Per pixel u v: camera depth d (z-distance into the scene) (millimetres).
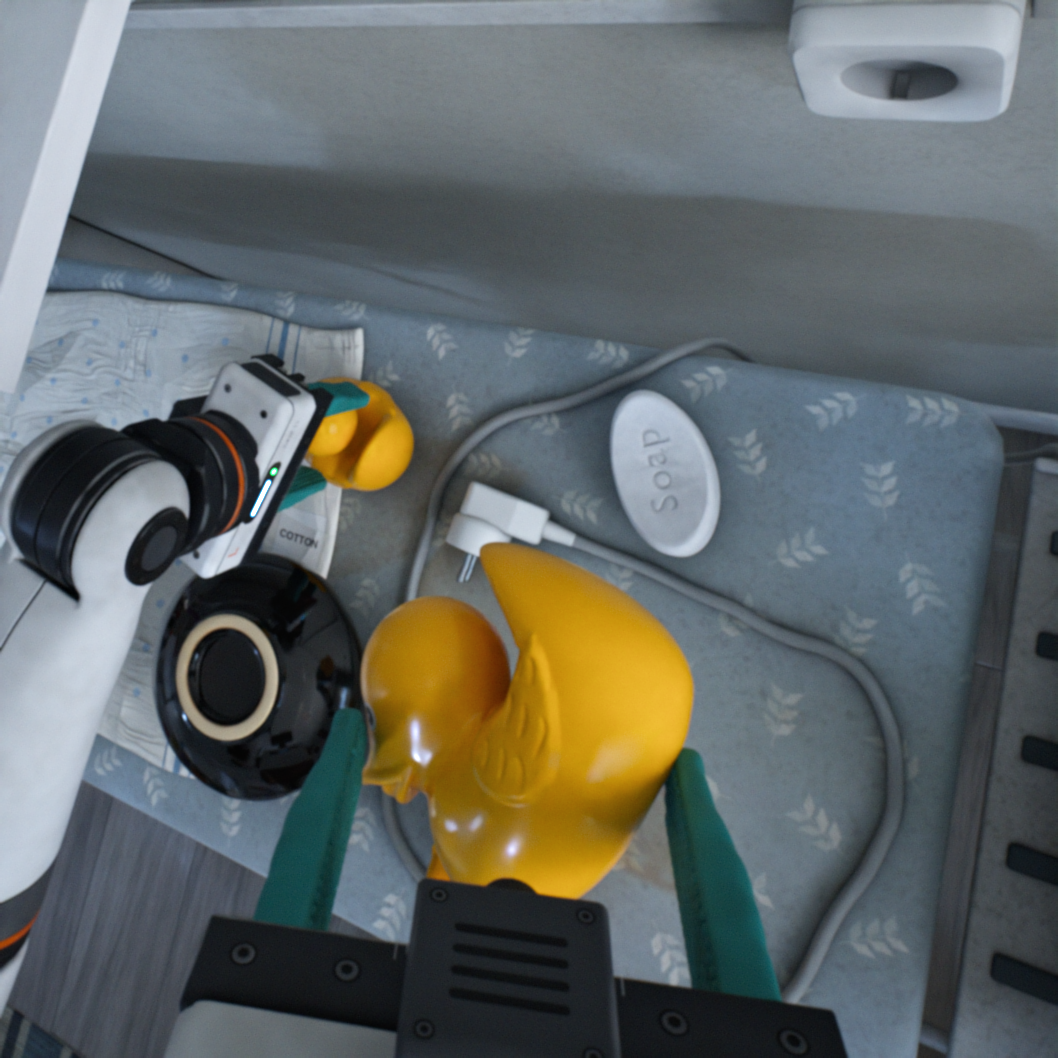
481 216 933
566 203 826
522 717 249
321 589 638
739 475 580
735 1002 179
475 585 638
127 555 429
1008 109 490
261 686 621
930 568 524
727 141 615
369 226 1089
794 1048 170
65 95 341
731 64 513
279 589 639
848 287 872
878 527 540
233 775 623
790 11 425
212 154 945
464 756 262
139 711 732
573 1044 148
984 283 770
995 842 500
